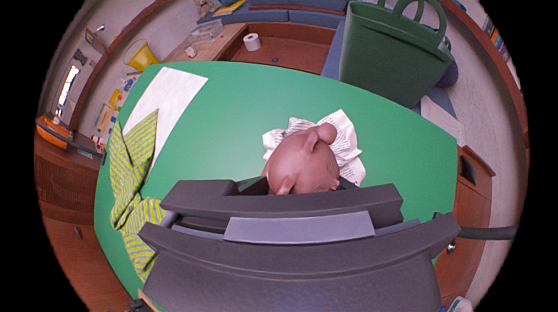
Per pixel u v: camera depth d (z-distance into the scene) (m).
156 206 0.236
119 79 0.776
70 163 0.249
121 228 0.227
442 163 0.198
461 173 0.256
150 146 0.298
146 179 0.281
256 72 0.310
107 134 0.649
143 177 0.268
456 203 0.244
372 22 0.230
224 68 0.332
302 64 0.890
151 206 0.234
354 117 0.251
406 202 0.197
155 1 0.502
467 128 0.375
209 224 0.051
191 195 0.051
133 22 0.491
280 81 0.293
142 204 0.231
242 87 0.303
